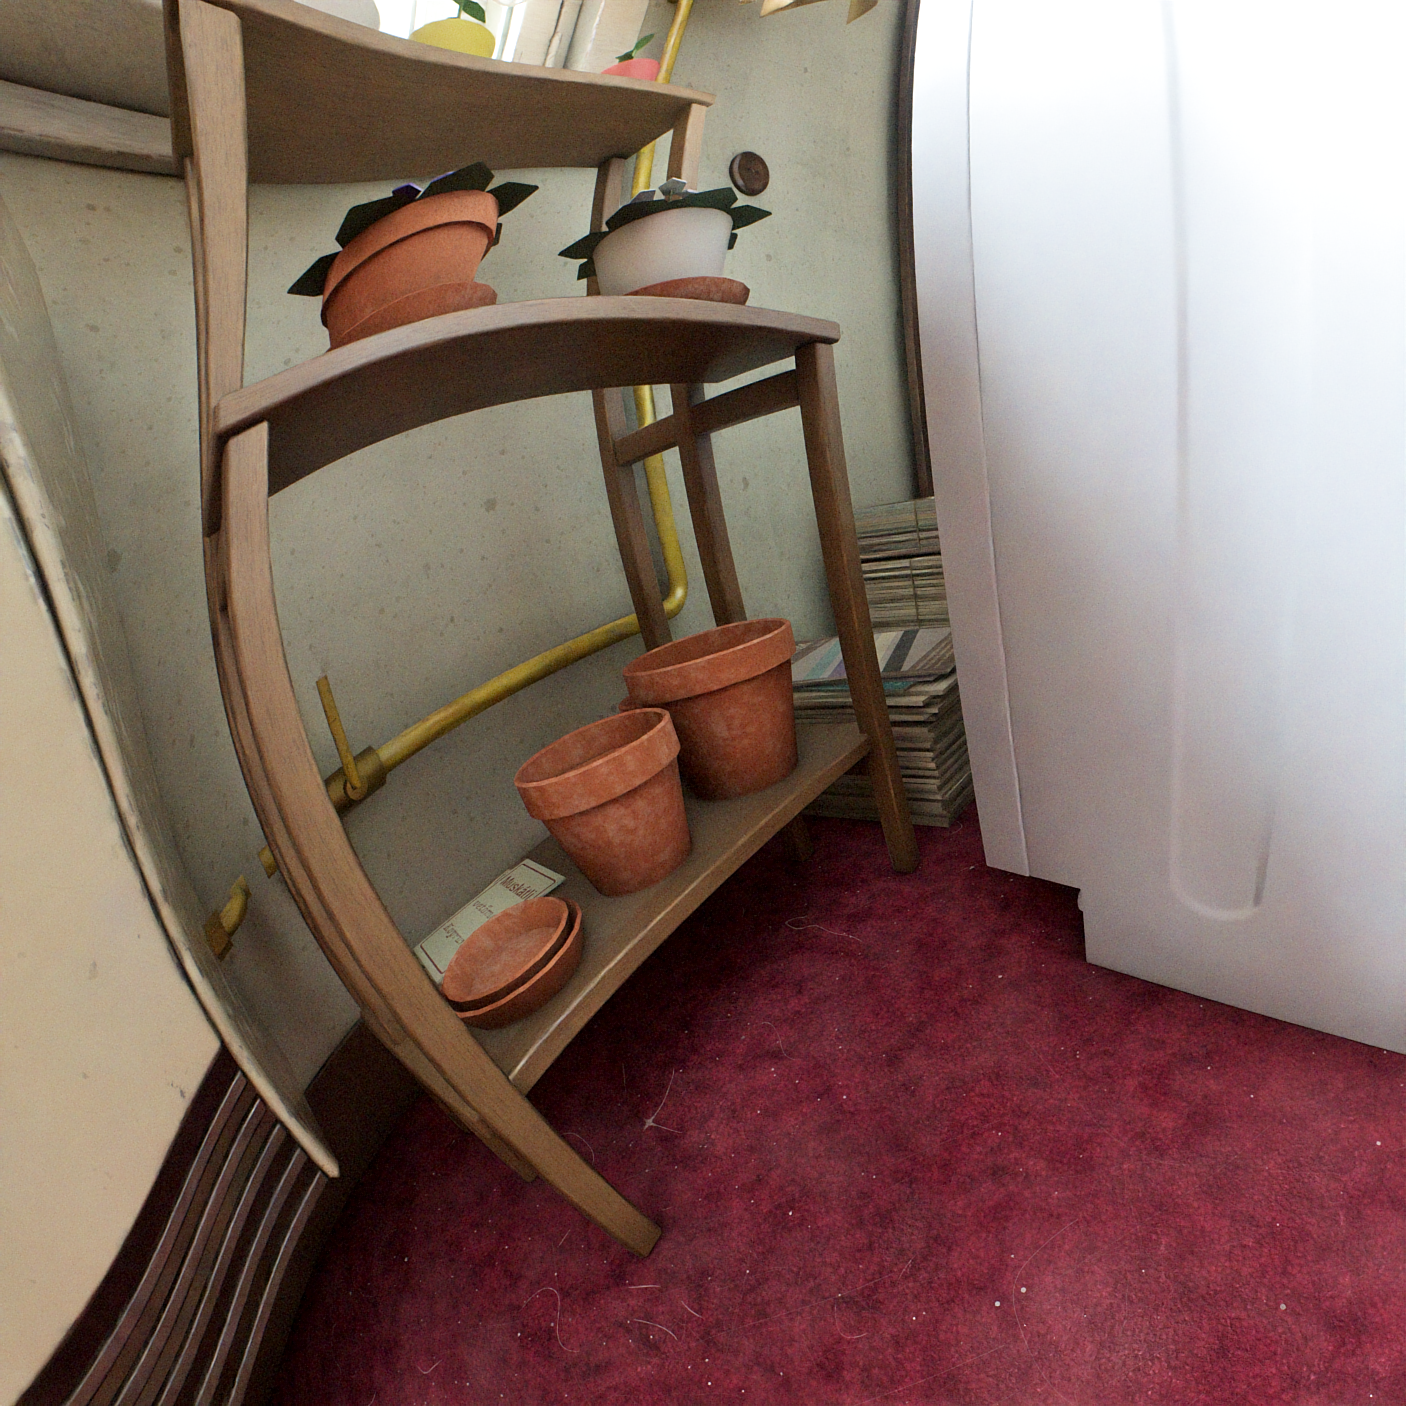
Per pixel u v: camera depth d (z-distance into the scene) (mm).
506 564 362
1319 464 218
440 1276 212
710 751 362
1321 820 312
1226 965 399
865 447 847
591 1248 260
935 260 214
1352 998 368
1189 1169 322
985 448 270
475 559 328
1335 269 165
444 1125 305
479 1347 187
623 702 414
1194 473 243
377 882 291
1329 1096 355
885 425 881
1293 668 275
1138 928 414
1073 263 199
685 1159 317
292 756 85
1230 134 139
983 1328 253
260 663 61
